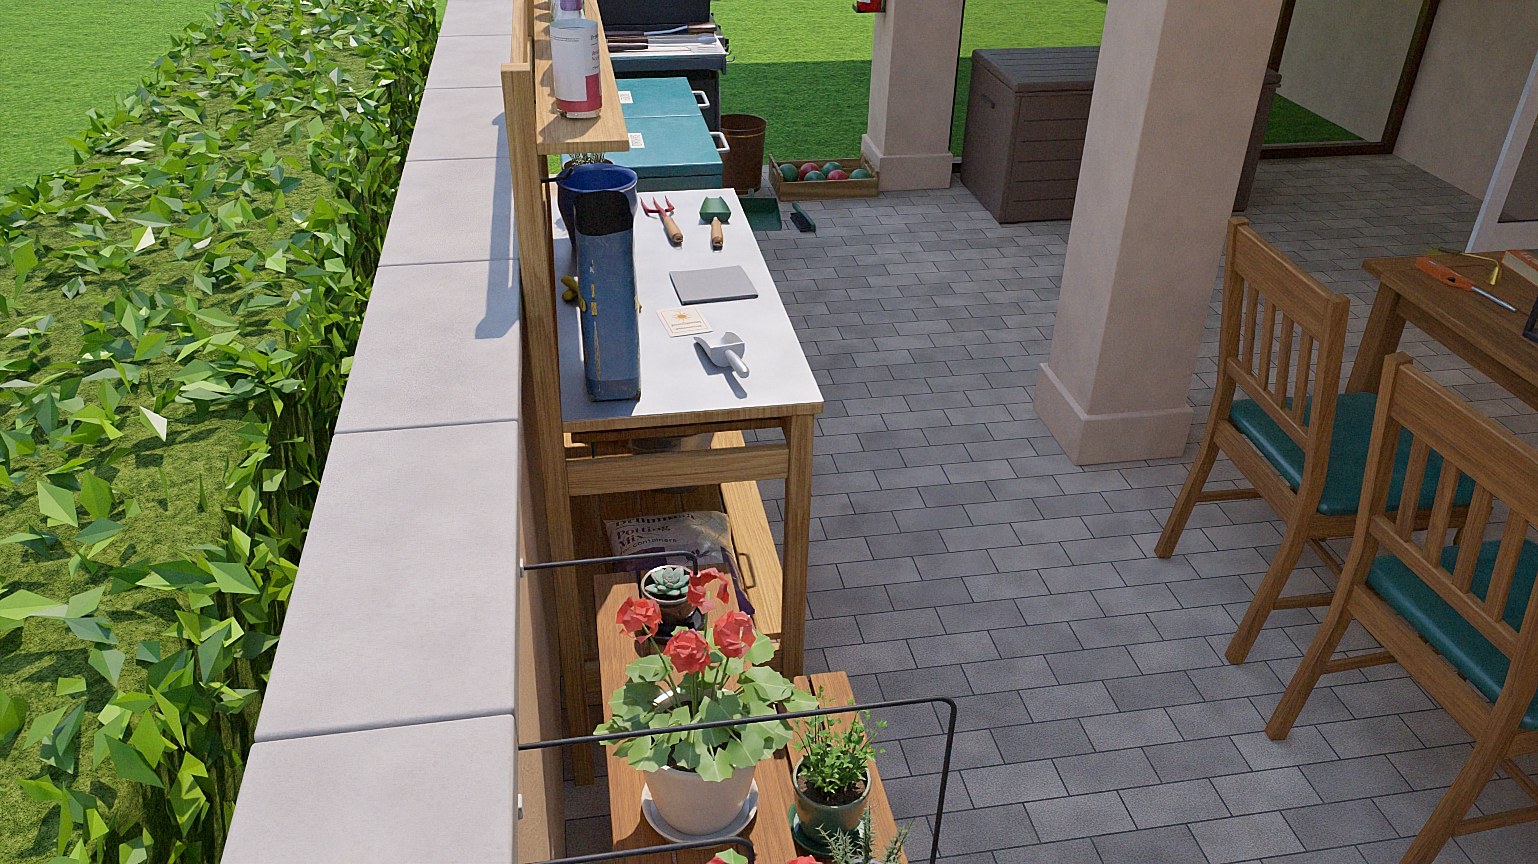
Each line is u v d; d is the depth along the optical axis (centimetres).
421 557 118.1
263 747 96.4
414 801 91.9
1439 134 549.0
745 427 216.2
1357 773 239.3
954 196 519.2
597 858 94.7
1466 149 533.3
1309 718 252.2
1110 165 302.3
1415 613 214.1
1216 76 280.8
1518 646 185.2
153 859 126.0
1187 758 242.0
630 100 336.5
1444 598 201.2
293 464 199.4
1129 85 288.9
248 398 184.8
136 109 307.4
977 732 247.1
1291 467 254.4
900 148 515.3
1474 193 530.7
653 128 314.8
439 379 149.1
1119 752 243.1
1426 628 211.5
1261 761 241.6
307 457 195.6
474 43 295.3
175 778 134.2
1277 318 419.6
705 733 135.2
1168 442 336.0
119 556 149.9
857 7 493.2
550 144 164.0
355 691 102.0
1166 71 277.9
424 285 172.9
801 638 222.2
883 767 238.5
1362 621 224.1
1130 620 278.5
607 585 189.3
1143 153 288.2
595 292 181.1
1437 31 545.2
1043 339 402.4
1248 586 290.1
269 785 93.0
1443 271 269.4
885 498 319.8
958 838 223.8
